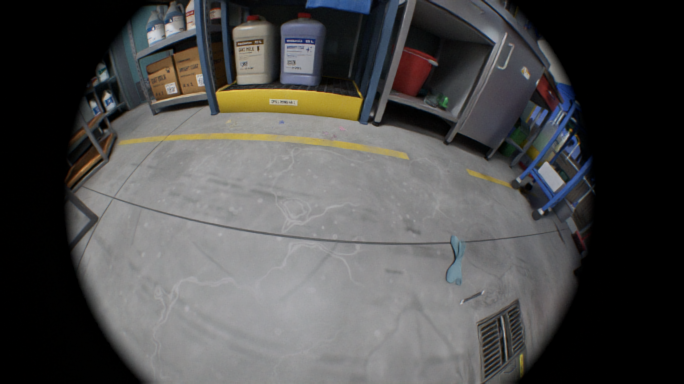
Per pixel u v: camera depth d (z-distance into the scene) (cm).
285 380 16.7
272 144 57.9
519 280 30.4
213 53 61.1
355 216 42.0
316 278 30.7
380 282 31.4
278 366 18.3
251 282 27.9
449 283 31.5
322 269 32.1
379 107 72.0
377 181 51.9
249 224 36.2
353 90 83.4
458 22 33.4
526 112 89.3
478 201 54.3
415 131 87.1
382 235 39.2
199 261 27.9
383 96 67.3
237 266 29.4
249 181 44.8
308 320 25.0
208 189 40.7
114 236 22.6
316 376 17.9
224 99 68.3
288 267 31.4
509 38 25.7
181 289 22.8
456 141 94.6
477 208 51.3
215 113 71.8
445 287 30.8
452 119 71.5
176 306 20.1
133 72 70.3
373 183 51.0
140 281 19.7
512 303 25.4
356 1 31.4
